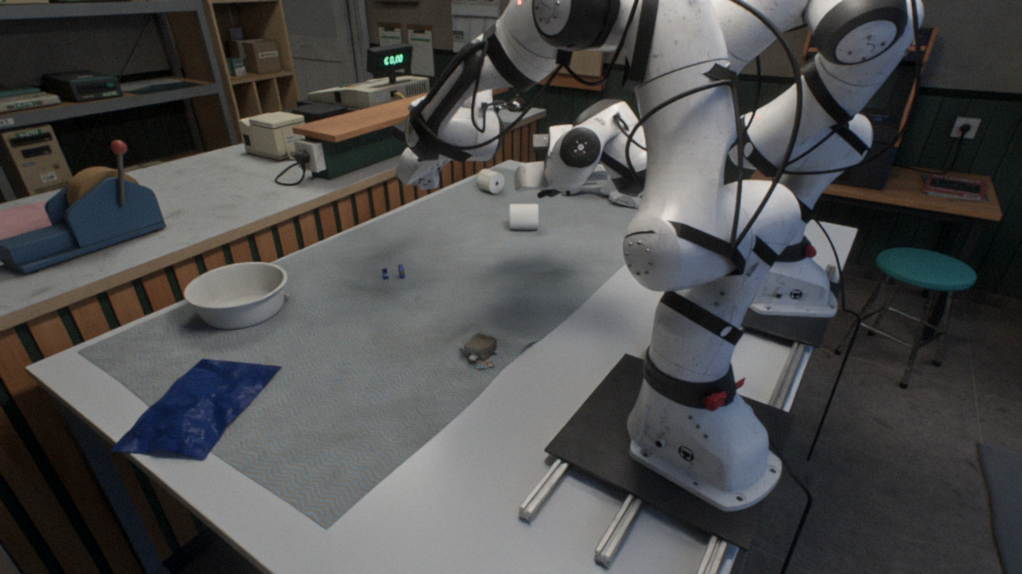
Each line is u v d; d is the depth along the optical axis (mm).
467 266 1407
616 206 1760
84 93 2498
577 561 709
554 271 1384
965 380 2325
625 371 999
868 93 892
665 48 632
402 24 3985
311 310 1215
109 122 2928
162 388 1001
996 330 2641
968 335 2605
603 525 755
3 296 1101
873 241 2985
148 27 2963
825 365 2409
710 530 718
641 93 671
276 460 854
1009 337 2592
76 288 1133
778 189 703
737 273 676
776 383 981
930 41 2277
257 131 1858
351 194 1732
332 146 1676
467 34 3709
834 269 1348
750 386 1004
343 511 774
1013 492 1828
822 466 1924
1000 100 2493
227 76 2968
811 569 1598
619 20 668
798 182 1085
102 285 1171
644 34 636
